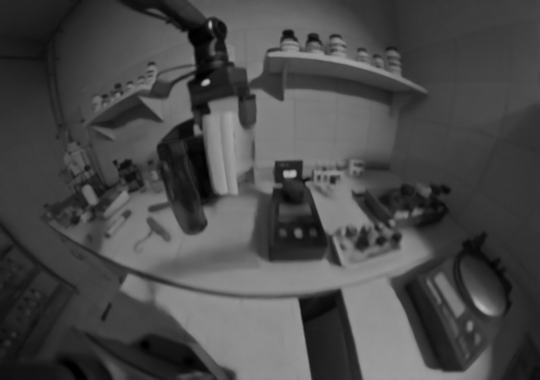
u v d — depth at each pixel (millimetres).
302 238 248
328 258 262
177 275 221
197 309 215
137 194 541
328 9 238
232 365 115
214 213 409
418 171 475
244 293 205
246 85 184
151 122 555
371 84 438
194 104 192
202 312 210
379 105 517
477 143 153
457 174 259
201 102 187
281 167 526
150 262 236
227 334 173
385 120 559
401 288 161
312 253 239
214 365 104
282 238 251
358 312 149
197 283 213
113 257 218
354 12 223
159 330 146
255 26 322
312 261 260
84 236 248
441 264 133
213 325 187
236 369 108
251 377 96
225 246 301
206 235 330
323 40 356
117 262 210
